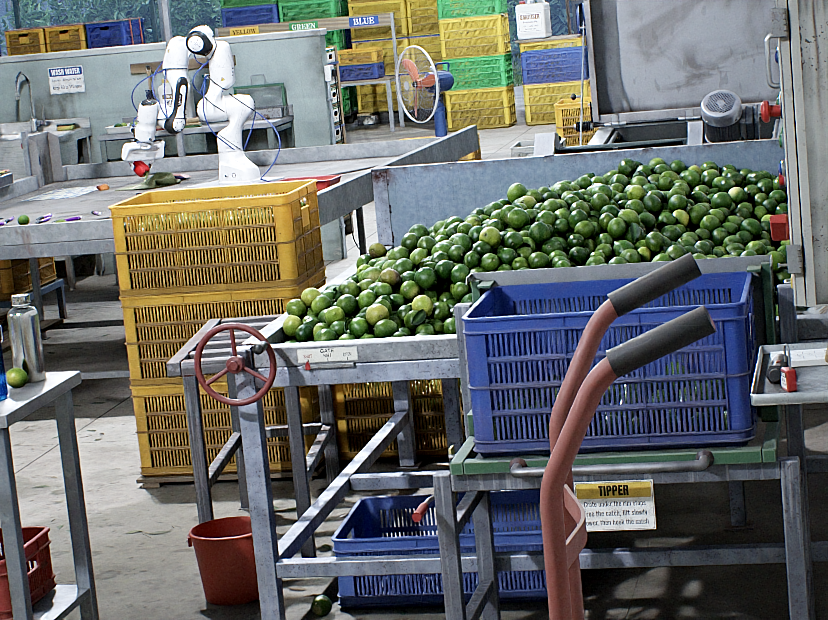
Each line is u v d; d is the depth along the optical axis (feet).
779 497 19.793
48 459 24.370
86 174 34.101
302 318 18.040
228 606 18.007
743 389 14.409
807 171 12.098
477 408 14.804
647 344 7.798
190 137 37.330
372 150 33.064
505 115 64.191
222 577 17.965
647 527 14.666
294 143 38.402
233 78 30.363
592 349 9.129
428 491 21.255
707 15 31.408
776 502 19.631
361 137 65.782
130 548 20.166
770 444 14.460
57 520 21.505
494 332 14.648
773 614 16.444
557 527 8.054
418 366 16.380
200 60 38.485
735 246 18.831
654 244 18.219
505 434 14.797
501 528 18.598
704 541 18.594
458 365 16.313
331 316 17.377
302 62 38.165
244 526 18.510
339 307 17.448
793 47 11.985
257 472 16.816
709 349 14.371
